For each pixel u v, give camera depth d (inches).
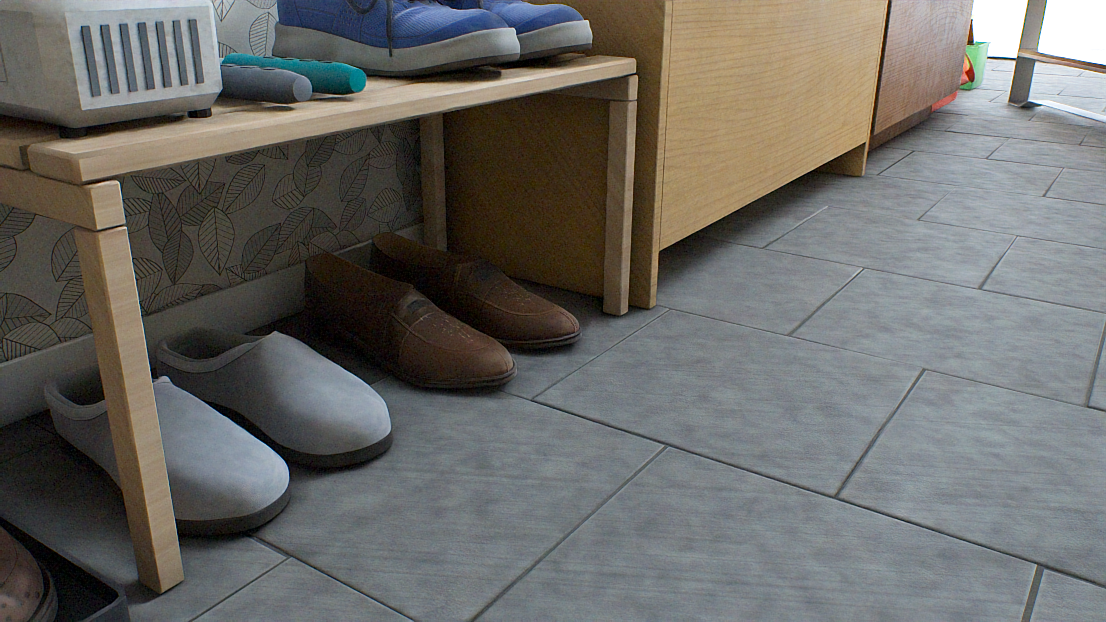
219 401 33.00
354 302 38.06
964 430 33.10
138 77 22.06
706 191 46.57
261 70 25.99
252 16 37.91
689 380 36.68
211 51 23.56
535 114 44.24
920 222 58.93
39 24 20.29
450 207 49.15
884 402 35.03
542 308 39.64
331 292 38.77
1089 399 35.50
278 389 30.88
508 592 24.48
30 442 31.67
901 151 80.52
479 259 41.35
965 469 30.55
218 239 38.84
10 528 25.70
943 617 23.72
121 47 21.55
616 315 43.31
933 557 26.09
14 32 20.84
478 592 24.46
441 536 26.78
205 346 35.94
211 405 33.23
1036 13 102.50
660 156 41.44
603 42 41.00
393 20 32.36
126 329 21.68
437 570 25.31
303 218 42.53
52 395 30.29
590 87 40.26
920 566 25.70
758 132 50.81
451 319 37.61
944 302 45.38
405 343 36.32
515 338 39.13
